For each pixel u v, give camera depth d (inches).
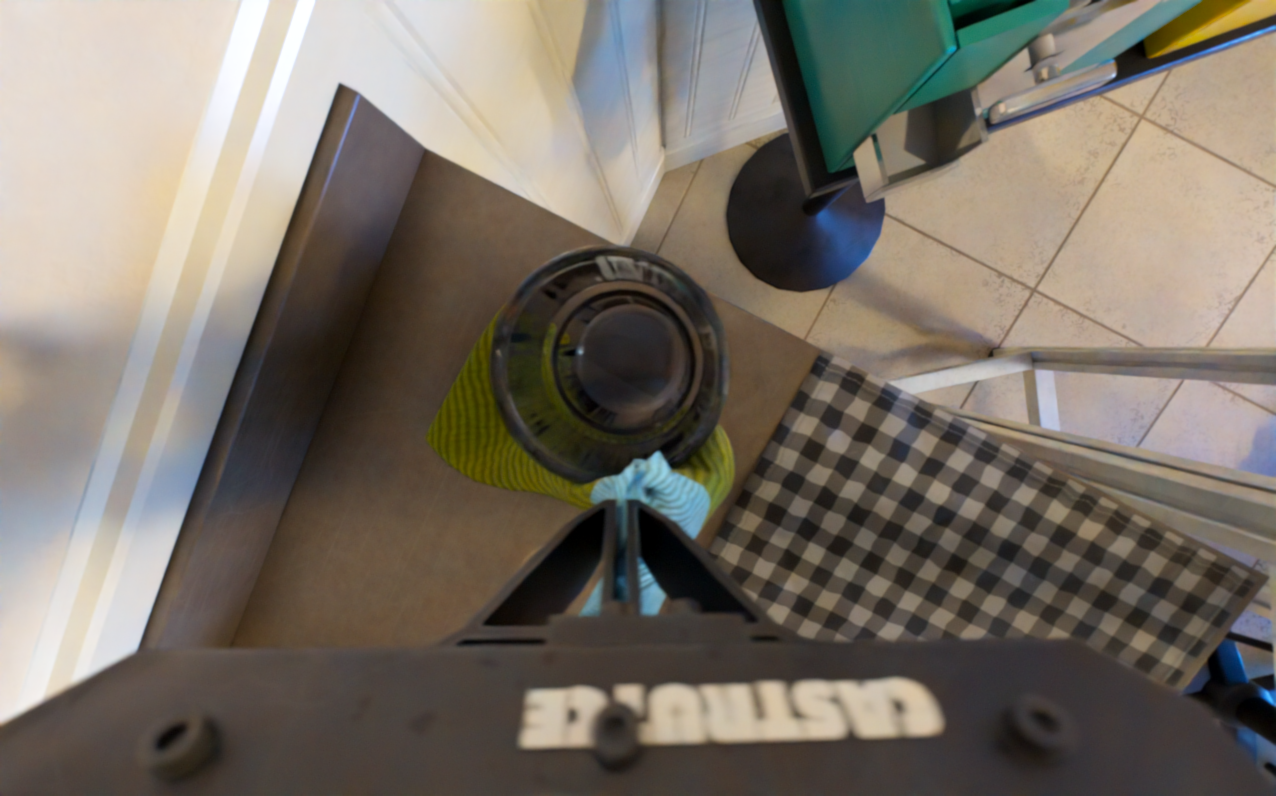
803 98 15.63
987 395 44.77
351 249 9.75
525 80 14.30
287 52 7.05
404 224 10.73
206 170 7.19
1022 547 10.95
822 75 14.17
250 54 6.98
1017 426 21.33
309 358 10.11
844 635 11.49
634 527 4.09
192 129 6.88
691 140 38.75
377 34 8.77
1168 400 43.98
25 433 6.72
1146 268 42.45
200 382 8.26
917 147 13.55
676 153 40.07
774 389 10.79
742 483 11.14
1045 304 43.35
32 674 8.50
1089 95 15.26
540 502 11.48
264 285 8.59
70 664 8.69
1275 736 41.46
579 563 4.45
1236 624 46.50
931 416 10.65
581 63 17.33
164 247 7.23
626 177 31.92
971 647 2.00
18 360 6.26
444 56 10.65
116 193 6.40
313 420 11.25
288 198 8.20
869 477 10.92
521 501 11.51
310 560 12.05
